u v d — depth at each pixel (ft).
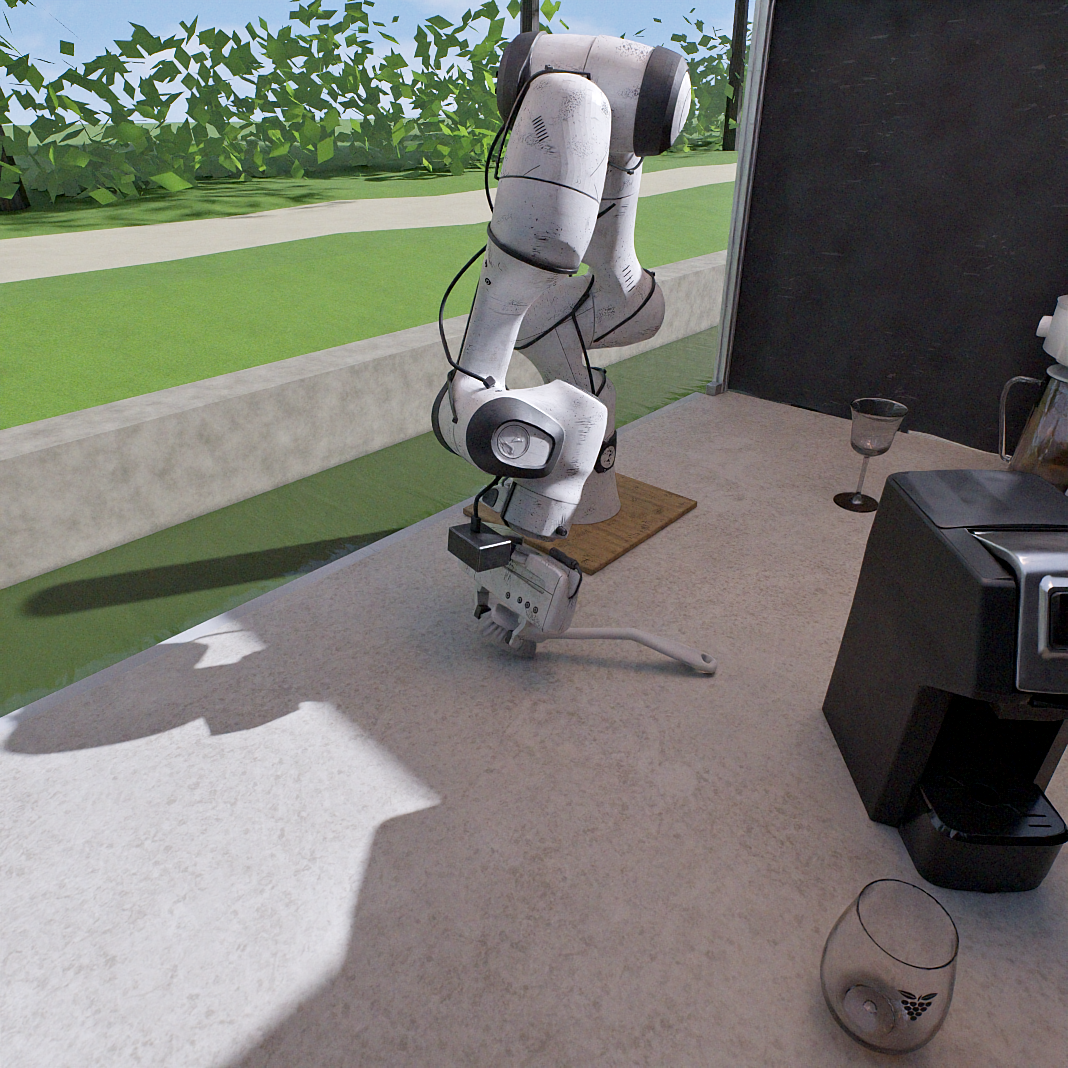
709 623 3.160
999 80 3.961
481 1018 1.788
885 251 4.645
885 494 2.189
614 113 2.453
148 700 2.820
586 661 2.958
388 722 2.683
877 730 2.221
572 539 3.744
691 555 3.654
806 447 4.803
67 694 2.876
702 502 4.154
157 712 2.760
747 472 4.489
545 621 2.668
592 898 2.057
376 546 3.829
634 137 2.496
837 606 3.246
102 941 1.982
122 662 3.041
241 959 1.930
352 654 3.035
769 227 5.149
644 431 5.120
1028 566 1.665
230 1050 1.740
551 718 2.681
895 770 2.128
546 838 2.232
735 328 5.617
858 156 4.574
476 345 2.766
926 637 1.925
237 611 3.343
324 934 1.984
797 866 2.128
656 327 3.508
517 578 2.810
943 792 2.067
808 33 4.501
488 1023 1.778
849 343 5.018
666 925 1.982
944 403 4.802
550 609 2.657
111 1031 1.783
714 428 5.136
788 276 5.146
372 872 2.145
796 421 5.215
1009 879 2.001
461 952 1.932
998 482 2.085
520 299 2.674
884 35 4.237
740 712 2.684
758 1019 1.771
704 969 1.878
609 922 1.994
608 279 3.241
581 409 2.630
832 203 4.786
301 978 1.883
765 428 5.113
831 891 2.057
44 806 2.386
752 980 1.851
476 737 2.607
